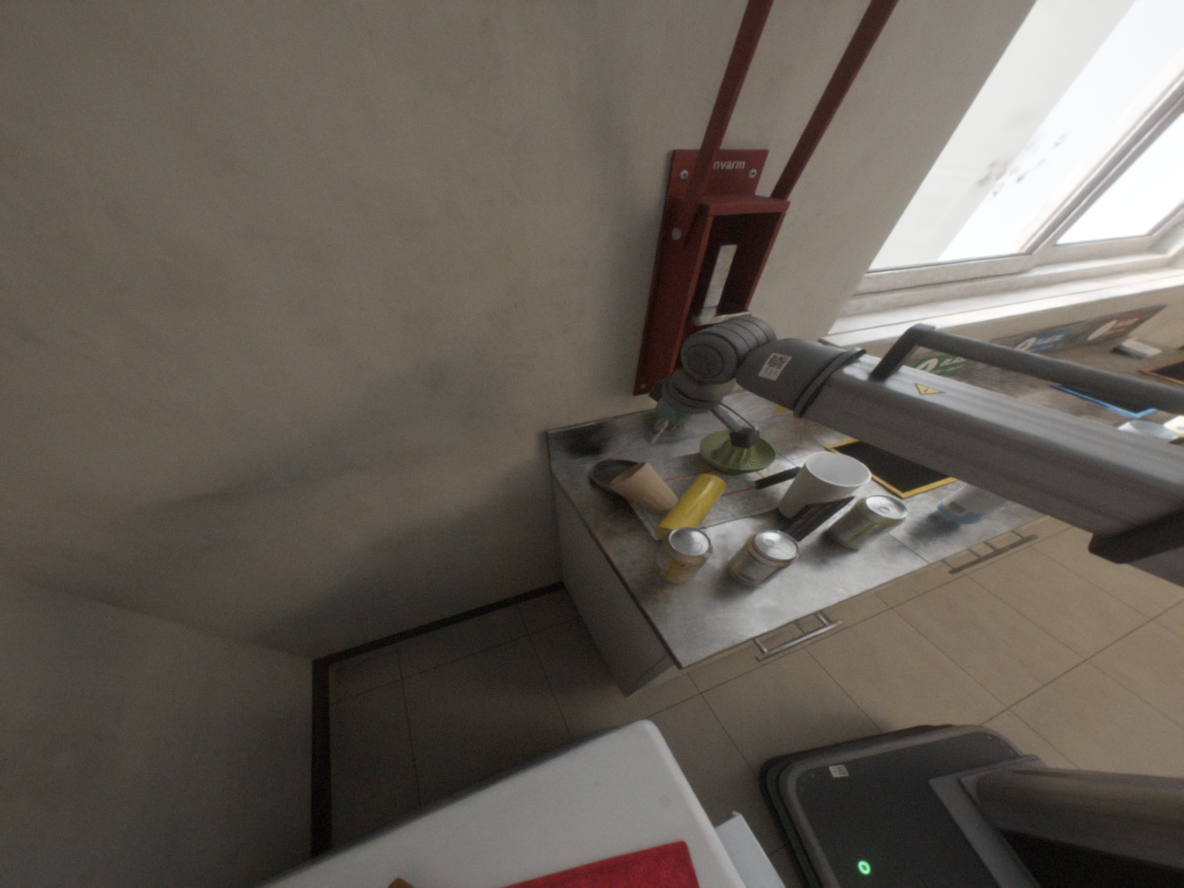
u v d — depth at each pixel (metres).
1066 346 1.244
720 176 0.443
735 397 0.808
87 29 0.242
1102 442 0.239
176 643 0.763
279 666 1.027
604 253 0.475
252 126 0.297
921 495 0.749
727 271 0.493
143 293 0.353
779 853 0.940
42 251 0.311
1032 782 0.757
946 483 0.770
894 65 0.420
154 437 0.463
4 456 0.422
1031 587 1.501
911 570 0.621
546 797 0.405
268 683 0.963
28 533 0.506
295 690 1.050
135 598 0.680
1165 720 1.167
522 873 0.364
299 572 0.790
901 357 0.279
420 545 0.869
